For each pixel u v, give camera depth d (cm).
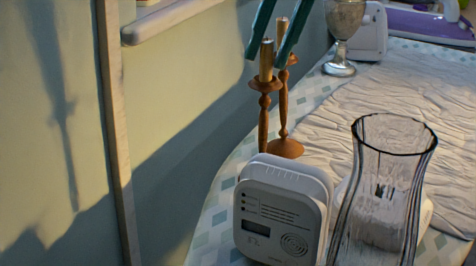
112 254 77.6
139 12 73.0
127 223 76.8
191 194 98.3
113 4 62.2
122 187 73.5
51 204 62.4
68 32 58.4
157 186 86.0
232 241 59.5
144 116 77.7
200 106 93.6
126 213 75.9
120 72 67.0
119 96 68.1
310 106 89.5
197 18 85.2
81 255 70.3
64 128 61.8
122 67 69.9
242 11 100.3
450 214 63.5
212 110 98.4
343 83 98.3
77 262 69.7
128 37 66.9
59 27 56.8
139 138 77.8
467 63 110.9
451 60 111.9
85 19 60.5
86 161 67.2
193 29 84.9
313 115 86.2
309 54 146.7
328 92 94.6
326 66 102.2
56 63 57.8
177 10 74.7
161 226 90.2
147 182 82.8
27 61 53.5
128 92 72.5
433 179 70.4
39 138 58.0
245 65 107.6
